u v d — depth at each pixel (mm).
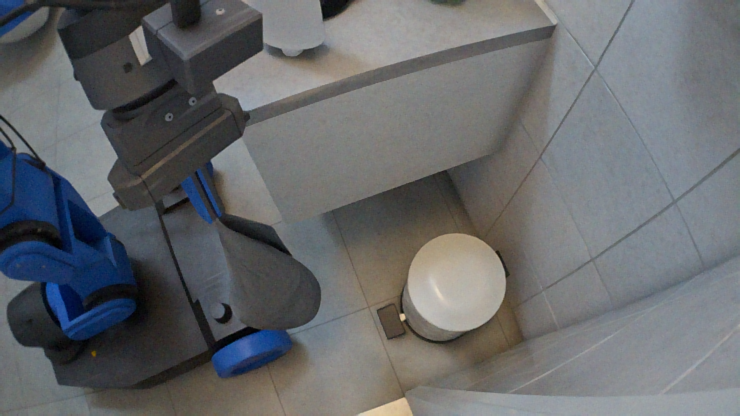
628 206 553
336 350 1111
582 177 648
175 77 180
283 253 533
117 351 929
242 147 1327
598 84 532
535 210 842
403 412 1050
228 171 1297
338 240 1221
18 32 1282
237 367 1013
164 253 1026
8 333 1076
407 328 1133
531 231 888
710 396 105
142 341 942
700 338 190
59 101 1417
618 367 250
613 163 559
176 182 308
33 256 525
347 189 811
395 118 652
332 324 1136
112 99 246
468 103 689
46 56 1518
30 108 1412
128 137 268
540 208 819
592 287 709
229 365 911
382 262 1199
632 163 518
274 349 957
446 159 856
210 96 308
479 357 1103
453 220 1243
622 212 571
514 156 855
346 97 560
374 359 1103
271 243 524
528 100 728
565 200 720
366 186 830
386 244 1217
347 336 1125
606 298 672
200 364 1037
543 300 928
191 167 314
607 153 565
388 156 754
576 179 666
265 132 560
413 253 1208
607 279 656
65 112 1395
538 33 574
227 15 176
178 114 293
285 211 794
